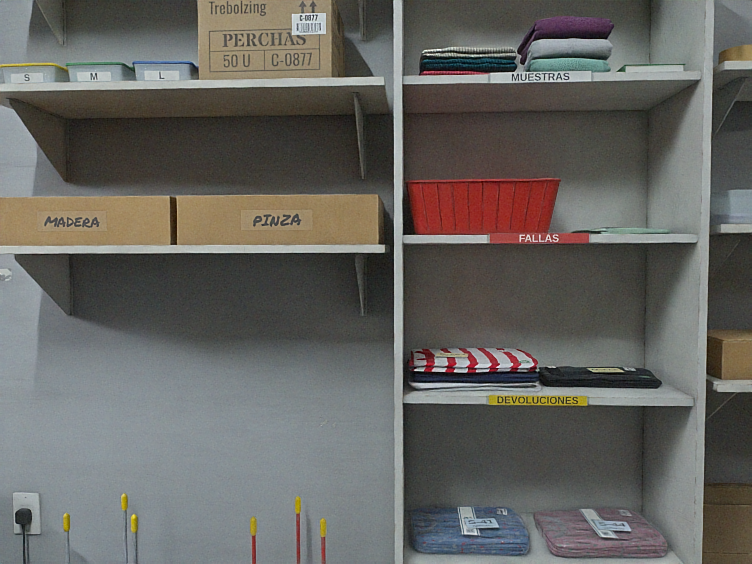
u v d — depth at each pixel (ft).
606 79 4.451
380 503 5.709
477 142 5.477
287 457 5.734
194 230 4.710
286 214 4.666
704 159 4.404
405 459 5.644
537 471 5.587
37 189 5.736
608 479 5.558
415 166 5.515
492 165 5.480
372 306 5.627
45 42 5.667
